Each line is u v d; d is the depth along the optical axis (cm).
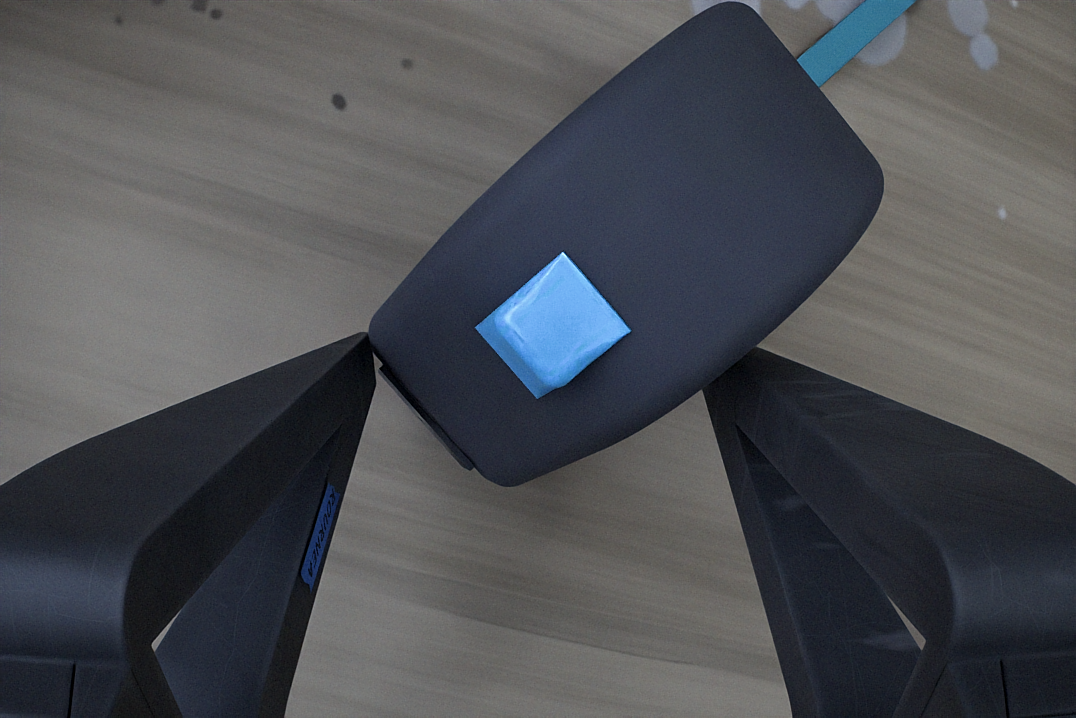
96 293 14.8
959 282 18.2
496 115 16.4
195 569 8.4
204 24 15.4
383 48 16.0
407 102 16.1
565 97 16.7
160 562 7.7
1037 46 19.0
